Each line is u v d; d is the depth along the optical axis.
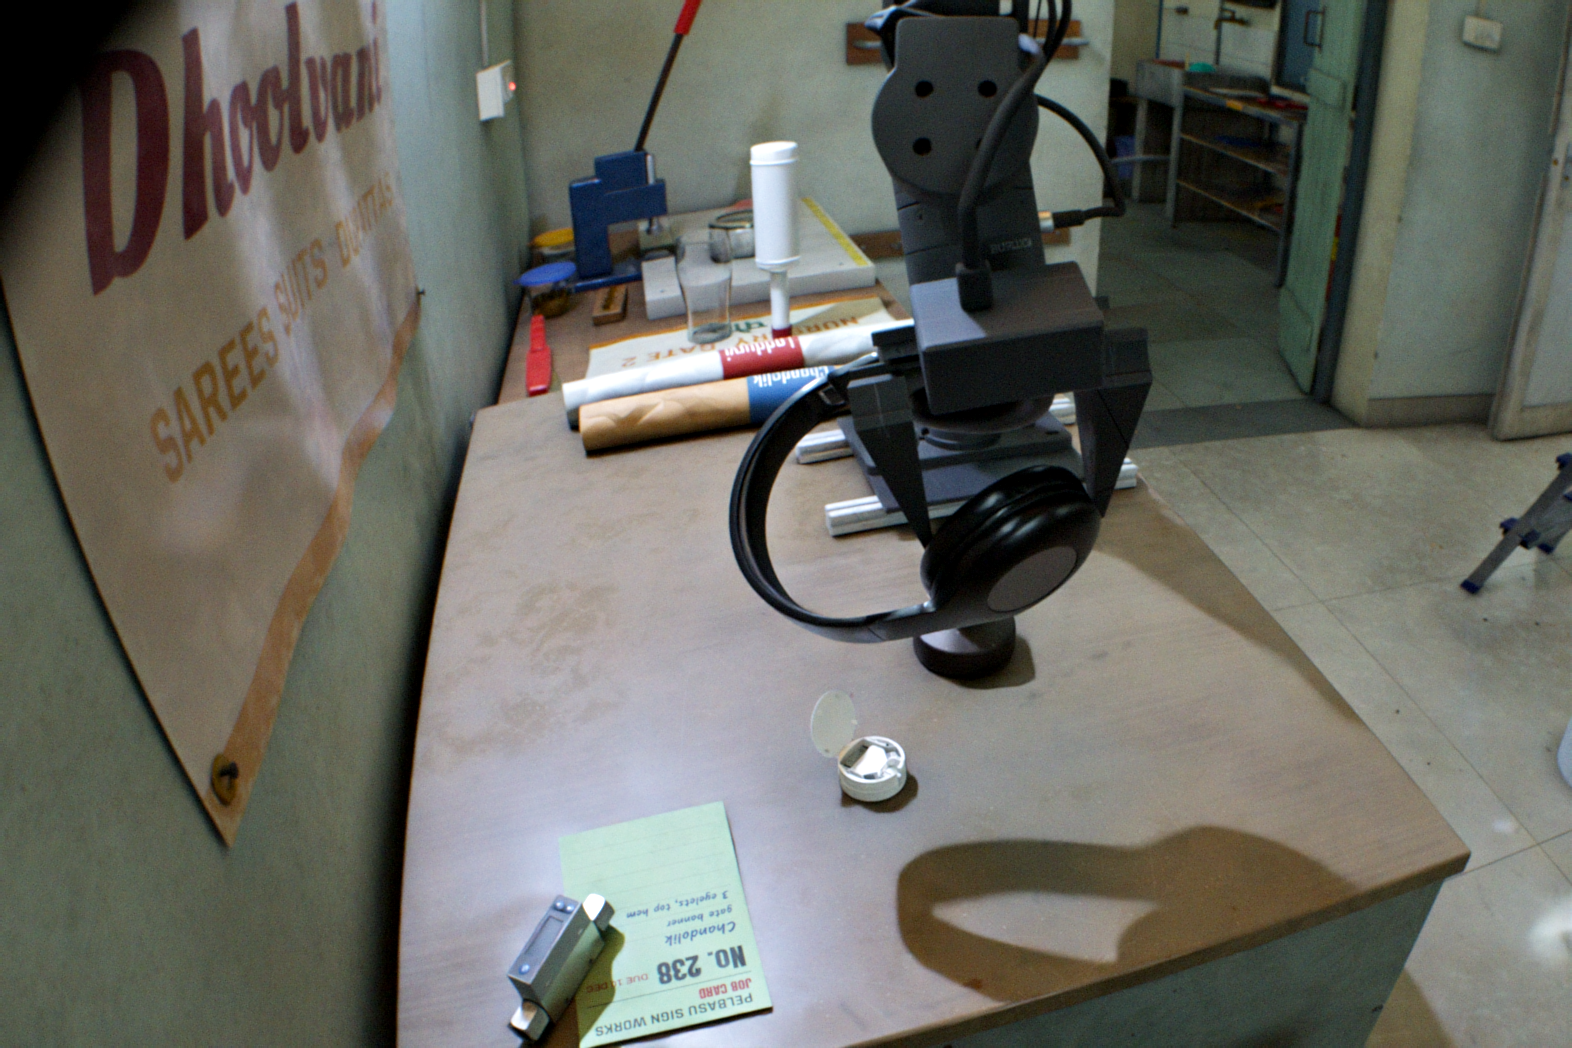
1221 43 4.845
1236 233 4.897
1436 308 2.913
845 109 2.004
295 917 0.422
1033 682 0.726
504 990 0.513
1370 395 3.050
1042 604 0.796
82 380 0.242
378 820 0.591
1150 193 5.261
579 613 0.771
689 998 0.520
